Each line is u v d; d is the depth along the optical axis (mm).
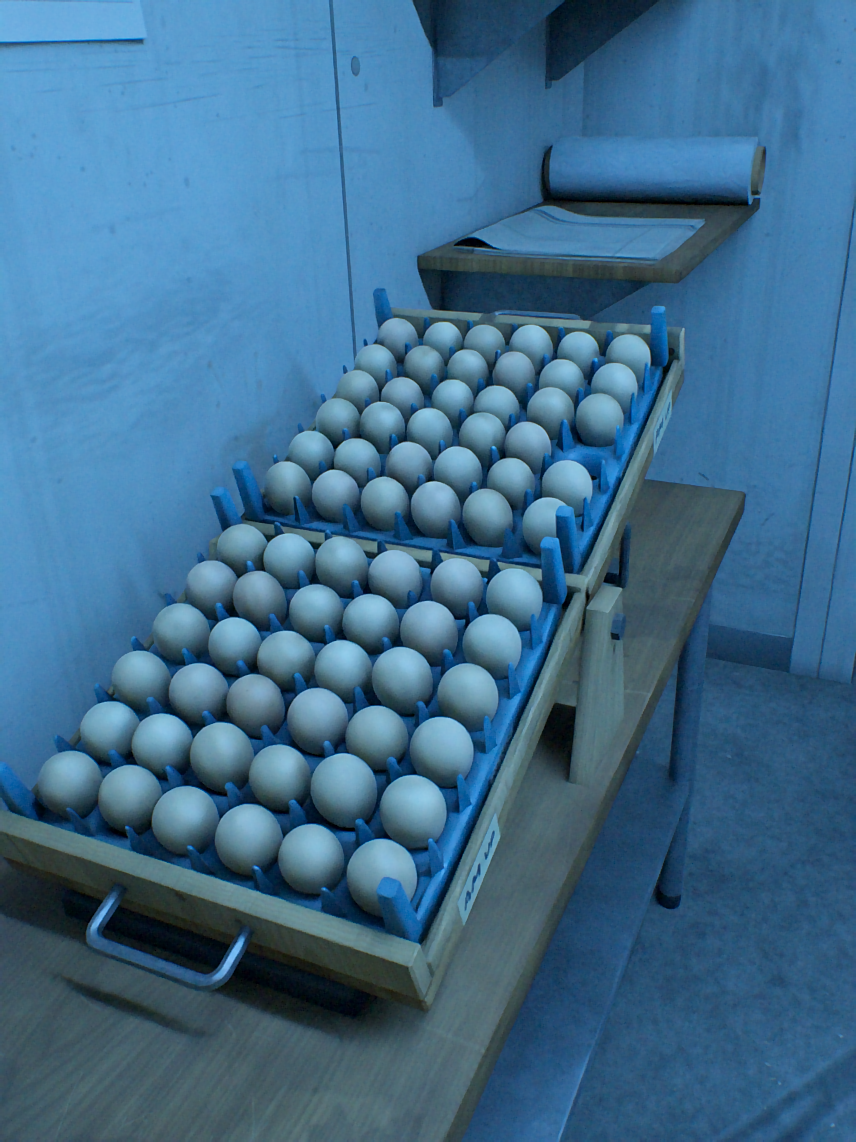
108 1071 642
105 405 968
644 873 1422
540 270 1444
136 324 989
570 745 922
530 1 1385
